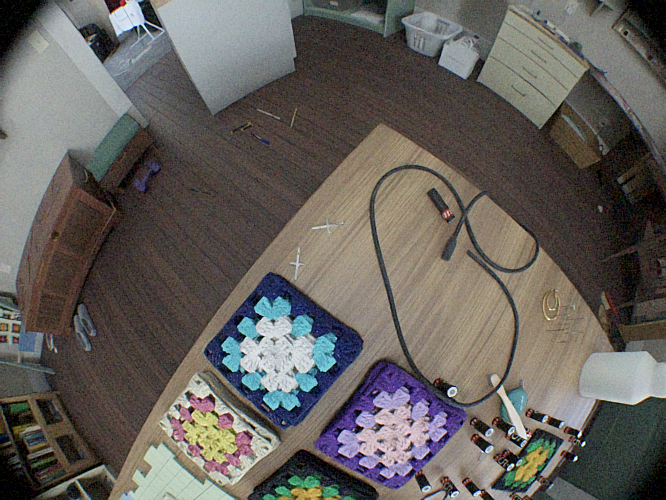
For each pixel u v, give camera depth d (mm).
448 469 259
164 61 1573
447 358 299
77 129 794
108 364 997
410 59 1403
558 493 563
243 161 1225
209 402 260
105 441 852
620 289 1008
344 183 352
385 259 328
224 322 315
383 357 302
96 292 1092
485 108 1301
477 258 319
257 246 1127
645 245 619
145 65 1604
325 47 1441
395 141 366
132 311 1068
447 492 219
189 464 262
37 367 734
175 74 1477
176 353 1025
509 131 1263
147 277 1107
